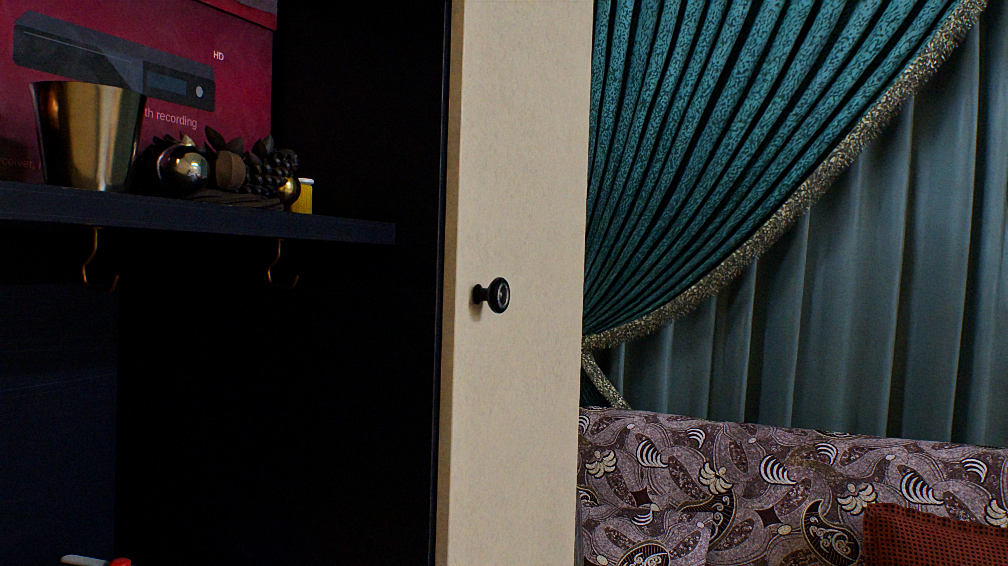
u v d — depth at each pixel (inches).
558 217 41.01
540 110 38.31
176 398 37.28
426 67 31.54
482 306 33.55
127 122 21.59
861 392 76.70
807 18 74.93
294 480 34.49
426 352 31.70
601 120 81.36
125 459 38.71
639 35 79.95
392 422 32.39
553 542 42.28
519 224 36.64
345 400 33.33
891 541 61.62
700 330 82.37
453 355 31.56
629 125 80.85
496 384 35.11
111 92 21.05
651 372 84.59
